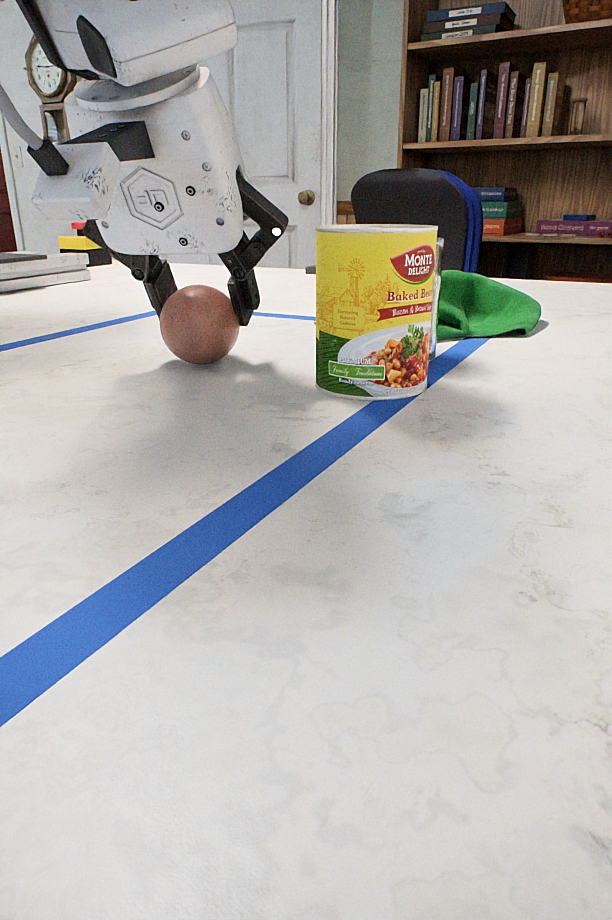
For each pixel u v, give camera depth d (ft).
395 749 0.492
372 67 8.842
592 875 0.400
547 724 0.514
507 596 0.679
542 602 0.669
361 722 0.517
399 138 7.924
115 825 0.434
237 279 1.507
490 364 1.620
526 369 1.571
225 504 0.886
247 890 0.392
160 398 1.362
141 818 0.438
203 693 0.549
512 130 7.623
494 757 0.484
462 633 0.622
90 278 3.367
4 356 1.737
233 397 1.365
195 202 1.326
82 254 3.296
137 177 1.307
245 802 0.449
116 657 0.593
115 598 0.679
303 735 0.505
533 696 0.543
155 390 1.419
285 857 0.412
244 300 1.572
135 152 1.188
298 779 0.467
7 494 0.922
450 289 2.135
